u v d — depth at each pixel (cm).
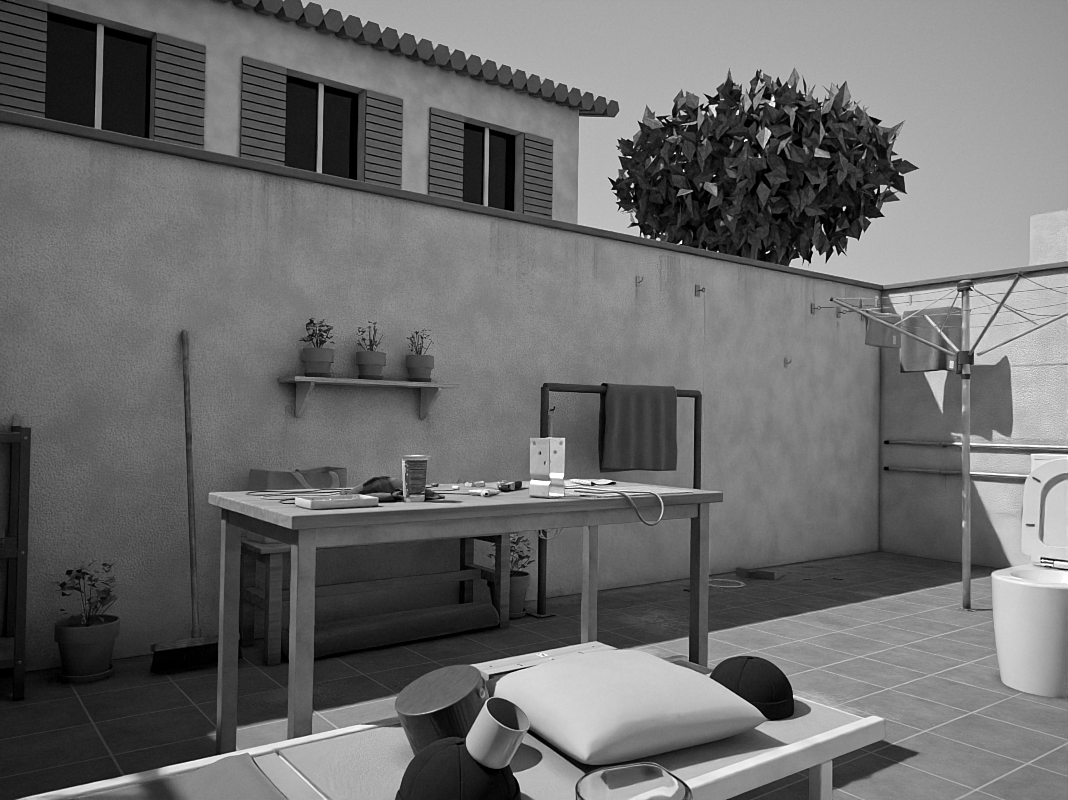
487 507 196.3
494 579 387.1
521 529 206.8
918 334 592.1
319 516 171.7
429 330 393.5
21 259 306.6
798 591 480.2
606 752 147.0
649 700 158.8
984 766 235.4
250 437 356.1
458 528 196.0
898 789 219.5
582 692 160.6
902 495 627.3
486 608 380.0
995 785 222.9
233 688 212.9
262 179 359.6
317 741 163.3
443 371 412.7
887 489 637.0
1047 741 255.1
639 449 445.2
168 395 336.6
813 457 592.5
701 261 524.1
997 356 574.6
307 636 173.2
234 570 213.1
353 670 315.5
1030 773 231.1
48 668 311.8
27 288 307.7
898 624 403.6
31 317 308.4
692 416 518.7
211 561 346.4
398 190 395.4
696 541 245.2
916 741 253.3
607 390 432.4
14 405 305.1
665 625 394.0
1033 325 556.6
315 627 345.3
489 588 428.4
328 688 294.0
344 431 381.6
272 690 290.8
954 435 597.0
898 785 221.9
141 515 330.5
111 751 235.8
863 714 276.3
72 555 316.1
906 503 624.6
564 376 458.3
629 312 487.3
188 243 341.4
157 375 334.2
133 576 328.7
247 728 254.9
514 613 402.5
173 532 337.6
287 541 179.1
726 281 538.1
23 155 307.1
